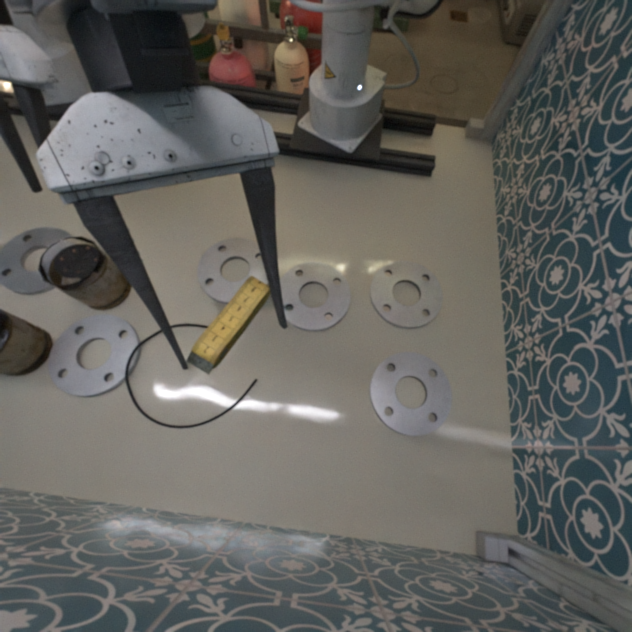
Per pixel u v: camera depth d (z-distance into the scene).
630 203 0.342
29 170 0.398
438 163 0.686
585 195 0.409
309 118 0.652
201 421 0.473
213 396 0.487
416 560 0.373
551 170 0.486
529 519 0.425
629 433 0.307
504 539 0.418
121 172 0.170
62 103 0.636
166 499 0.435
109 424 0.464
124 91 0.162
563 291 0.423
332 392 0.499
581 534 0.343
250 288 0.259
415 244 0.608
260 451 0.463
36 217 0.581
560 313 0.423
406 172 0.666
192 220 0.598
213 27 1.285
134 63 0.144
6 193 0.596
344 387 0.503
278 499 0.442
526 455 0.449
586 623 0.270
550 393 0.420
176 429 0.467
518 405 0.484
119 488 0.436
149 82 0.156
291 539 0.384
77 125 0.156
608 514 0.316
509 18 2.302
